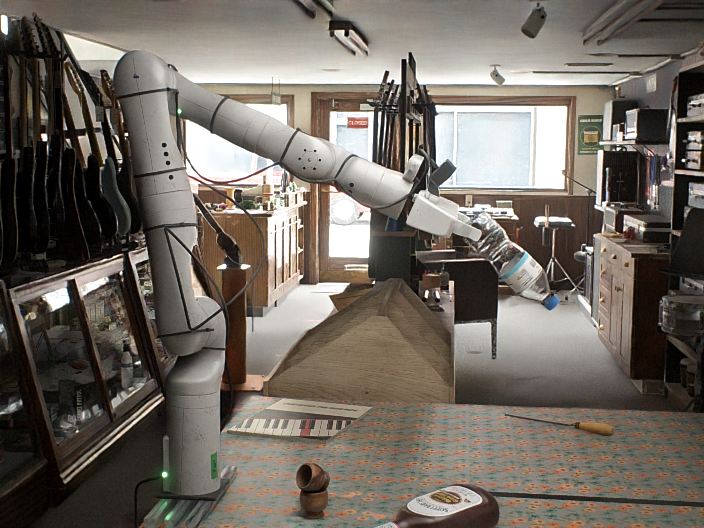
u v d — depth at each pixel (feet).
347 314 10.502
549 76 31.719
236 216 29.815
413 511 5.274
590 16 17.414
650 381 21.032
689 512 5.814
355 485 6.219
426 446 7.050
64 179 16.230
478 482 6.299
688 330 16.262
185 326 5.597
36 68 14.808
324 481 5.676
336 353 8.800
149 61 5.566
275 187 37.170
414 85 18.632
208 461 5.771
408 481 6.304
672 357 20.601
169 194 5.596
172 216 5.600
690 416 7.921
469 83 35.498
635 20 15.656
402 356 8.747
